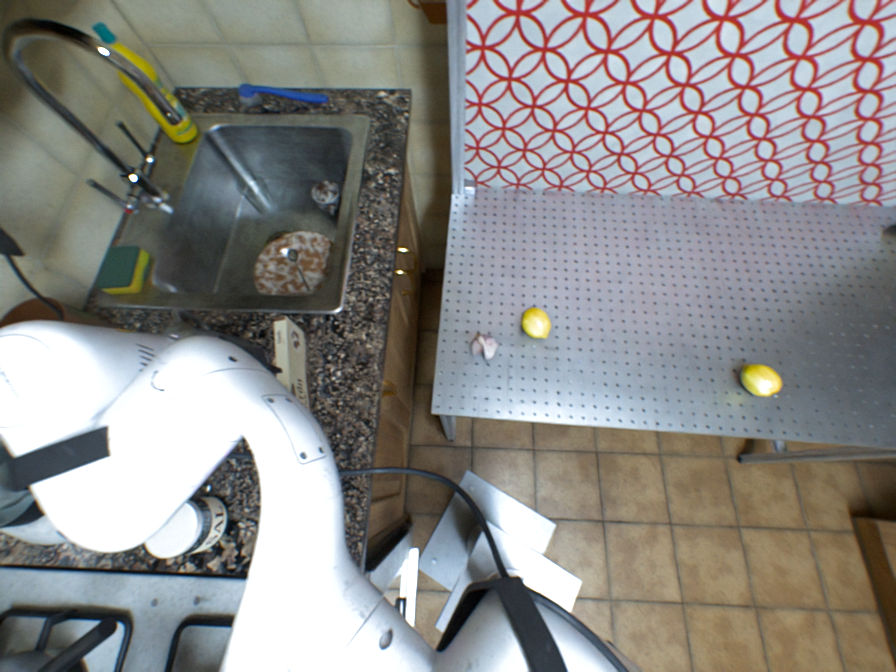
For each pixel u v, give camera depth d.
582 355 0.832
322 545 0.208
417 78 0.943
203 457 0.234
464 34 0.632
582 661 0.182
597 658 0.192
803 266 0.900
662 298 0.877
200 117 0.939
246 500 0.628
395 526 1.147
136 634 0.571
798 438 0.762
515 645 0.179
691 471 1.469
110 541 0.220
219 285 0.967
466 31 0.654
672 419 0.780
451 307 0.879
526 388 0.808
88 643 0.438
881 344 0.828
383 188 0.853
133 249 0.767
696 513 1.416
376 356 0.713
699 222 0.949
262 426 0.209
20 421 0.215
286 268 0.975
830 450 1.106
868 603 1.308
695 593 1.327
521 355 0.835
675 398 0.795
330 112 0.940
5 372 0.216
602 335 0.848
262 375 0.249
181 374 0.219
